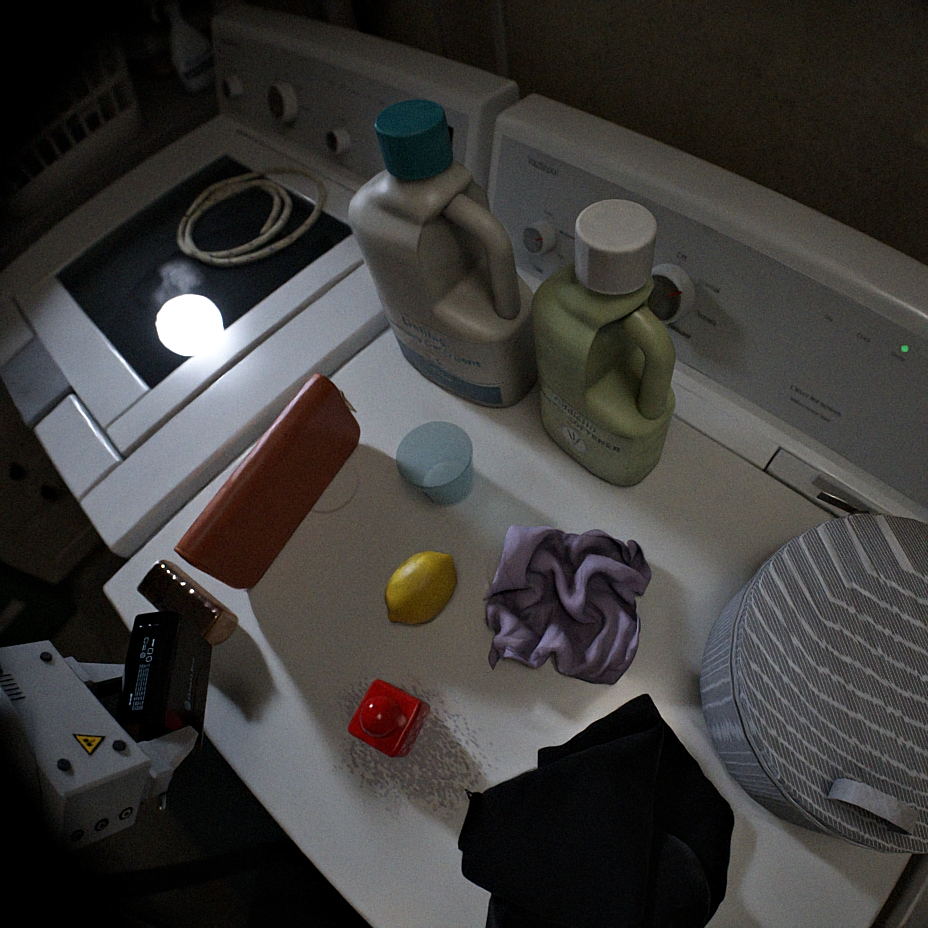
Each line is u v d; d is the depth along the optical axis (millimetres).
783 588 356
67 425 612
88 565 1427
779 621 345
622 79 673
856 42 473
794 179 626
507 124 589
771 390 558
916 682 318
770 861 395
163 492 564
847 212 612
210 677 472
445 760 439
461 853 405
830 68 508
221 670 475
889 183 555
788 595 352
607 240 337
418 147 378
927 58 441
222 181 806
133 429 601
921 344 448
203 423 605
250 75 828
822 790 298
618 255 334
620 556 508
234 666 477
